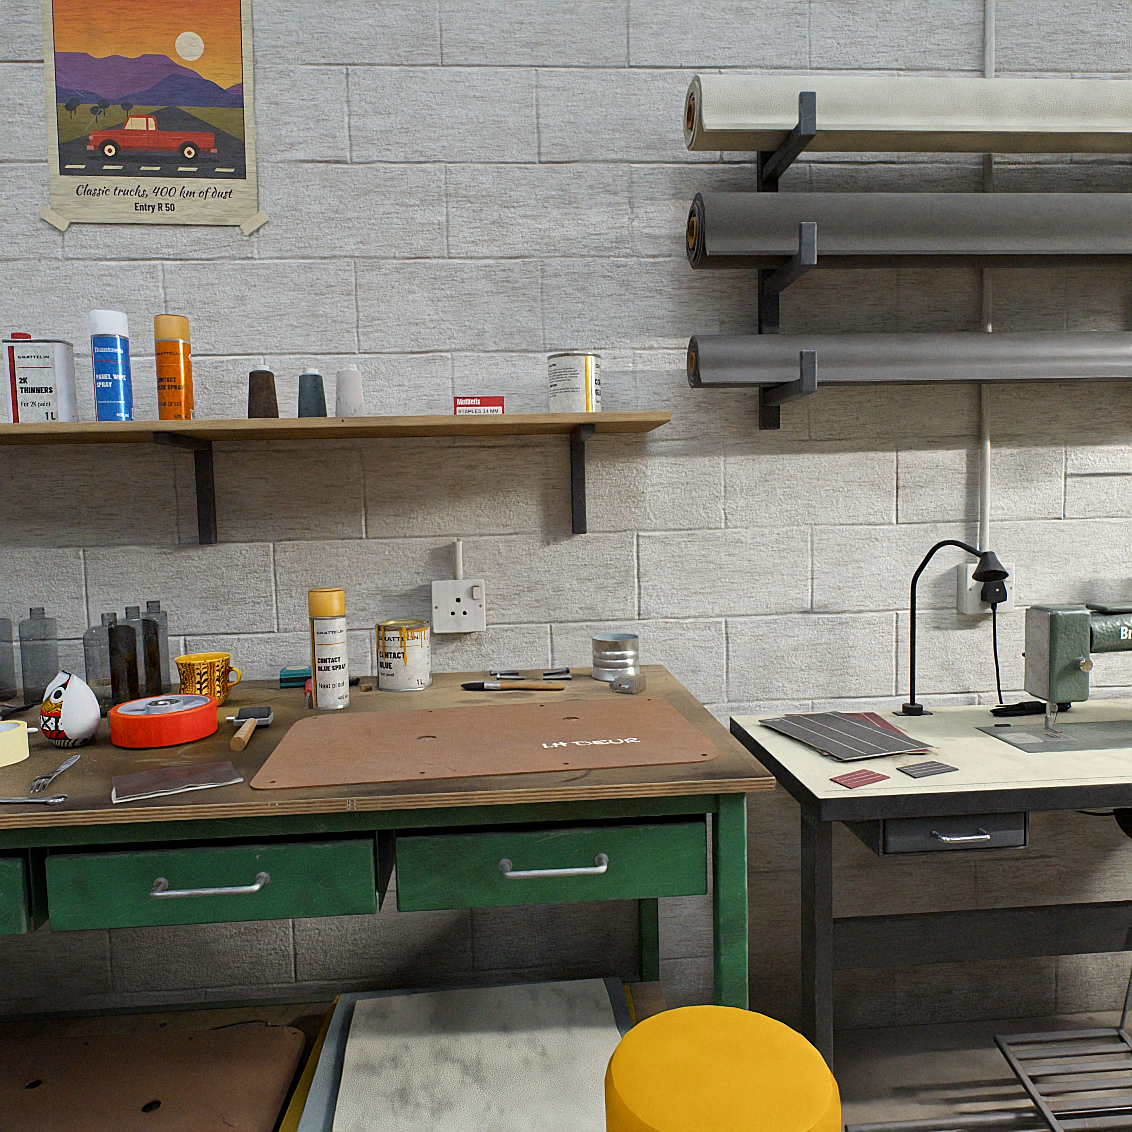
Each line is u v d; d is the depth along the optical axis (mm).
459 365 1855
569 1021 1607
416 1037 1568
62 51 1749
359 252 1824
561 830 1152
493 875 1145
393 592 1879
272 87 1786
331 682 1562
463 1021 1613
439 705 1581
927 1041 1977
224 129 1781
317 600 1551
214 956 1910
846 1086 1833
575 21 1820
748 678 1950
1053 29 1892
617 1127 279
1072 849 2037
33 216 1773
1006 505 1963
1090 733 1706
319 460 1848
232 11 1766
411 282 1835
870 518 1944
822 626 1954
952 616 1973
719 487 1915
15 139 1758
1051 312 1939
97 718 1367
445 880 1141
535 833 1146
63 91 1754
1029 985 2053
